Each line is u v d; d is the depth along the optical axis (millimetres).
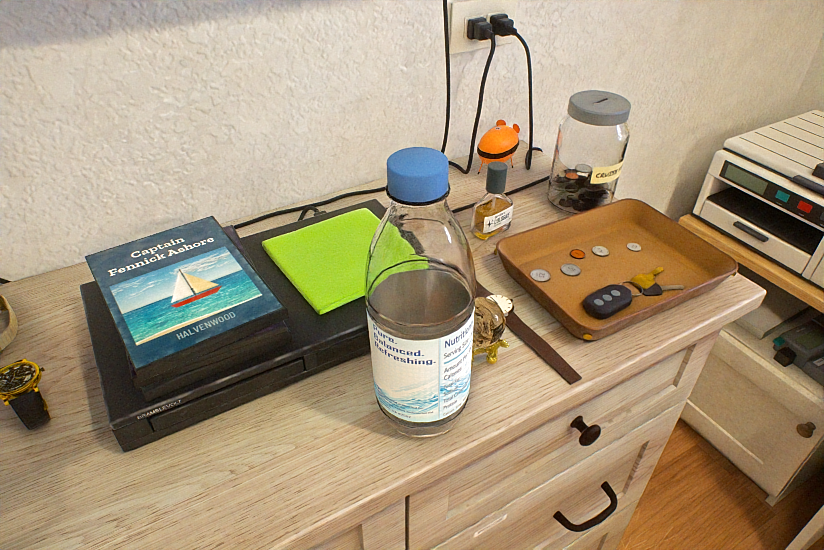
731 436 1420
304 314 586
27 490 483
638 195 1321
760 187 1164
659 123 1211
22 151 639
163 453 512
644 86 1120
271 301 538
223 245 606
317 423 538
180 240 612
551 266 719
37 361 595
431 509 608
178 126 710
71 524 461
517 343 621
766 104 1388
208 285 555
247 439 524
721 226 1268
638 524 1360
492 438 533
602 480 873
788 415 1266
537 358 604
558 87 1004
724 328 1360
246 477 494
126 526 460
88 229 724
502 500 695
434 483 578
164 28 644
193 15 651
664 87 1153
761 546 1322
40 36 590
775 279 1173
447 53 767
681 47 1112
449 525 655
